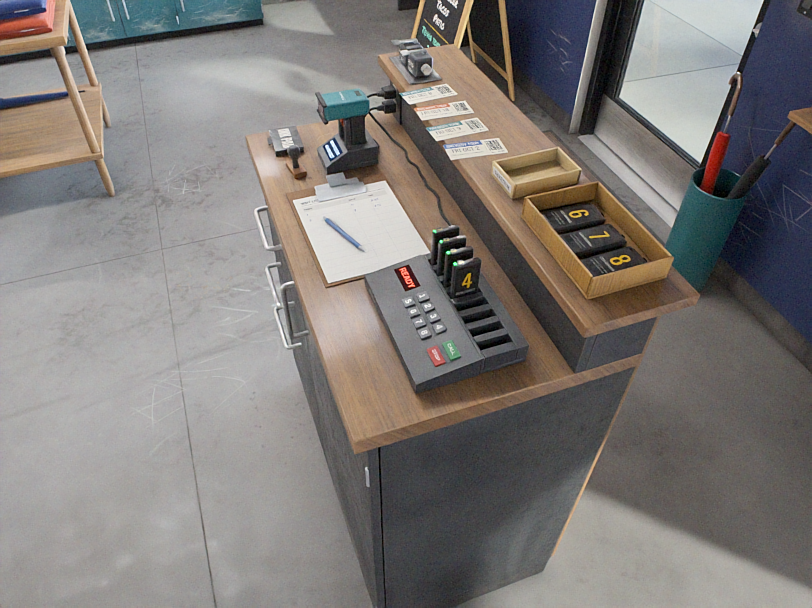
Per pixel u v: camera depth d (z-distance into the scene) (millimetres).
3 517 1870
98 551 1804
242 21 4408
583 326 927
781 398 2210
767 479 1986
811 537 1849
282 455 2037
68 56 4113
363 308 1144
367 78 3890
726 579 1763
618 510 1912
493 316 1071
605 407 1171
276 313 1791
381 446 985
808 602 1715
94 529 1851
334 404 1270
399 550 1299
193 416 2138
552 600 1724
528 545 1566
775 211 2272
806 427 2124
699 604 1715
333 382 1027
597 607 1711
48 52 4098
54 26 2489
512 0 3654
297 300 1497
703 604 1715
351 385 1023
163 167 3190
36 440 2062
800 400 2204
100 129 2974
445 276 1108
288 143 1506
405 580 1434
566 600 1724
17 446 2044
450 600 1664
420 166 1467
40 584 1734
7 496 1919
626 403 2192
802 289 2241
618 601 1722
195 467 2002
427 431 1002
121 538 1834
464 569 1523
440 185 1415
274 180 1423
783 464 2024
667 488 1964
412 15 4610
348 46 4219
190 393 2205
